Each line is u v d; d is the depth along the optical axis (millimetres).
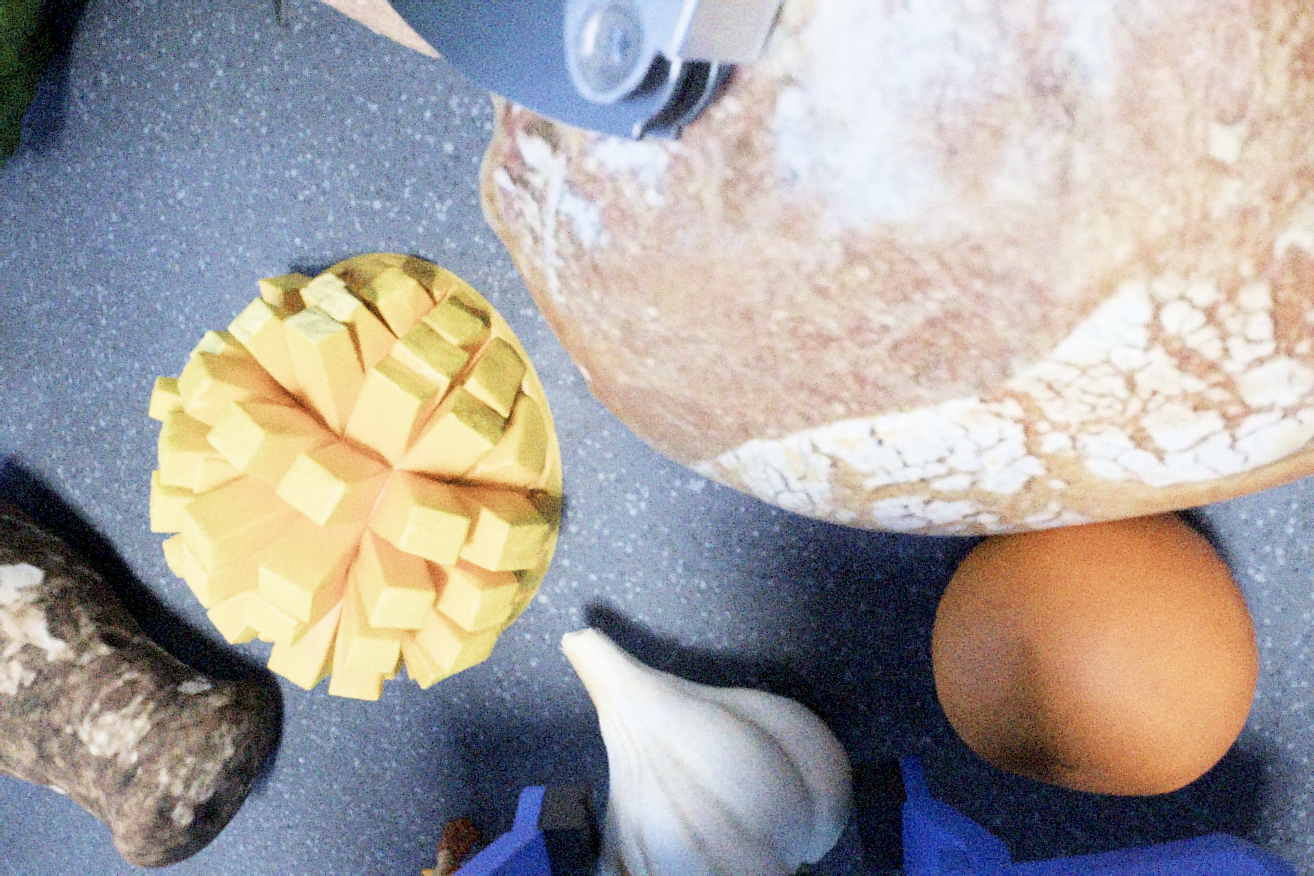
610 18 107
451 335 238
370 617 231
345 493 224
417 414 231
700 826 214
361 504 235
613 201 136
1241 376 124
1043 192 111
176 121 269
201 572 234
